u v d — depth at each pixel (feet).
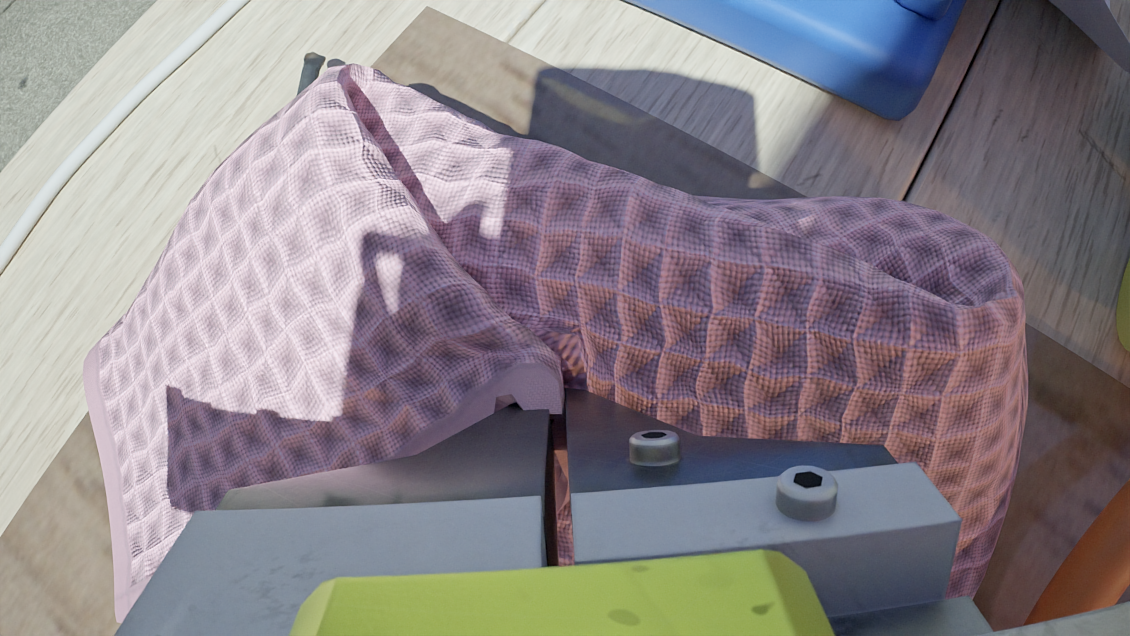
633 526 0.234
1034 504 0.527
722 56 0.691
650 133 0.653
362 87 0.497
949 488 0.417
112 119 0.691
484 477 0.281
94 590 0.538
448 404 0.434
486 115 0.668
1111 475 0.529
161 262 0.525
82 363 0.616
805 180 0.641
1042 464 0.537
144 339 0.538
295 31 0.730
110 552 0.549
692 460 0.285
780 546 0.221
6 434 0.597
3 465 0.587
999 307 0.361
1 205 0.681
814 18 0.601
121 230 0.661
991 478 0.423
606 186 0.442
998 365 0.370
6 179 0.692
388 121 0.494
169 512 0.509
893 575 0.228
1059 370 0.561
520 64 0.686
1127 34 0.688
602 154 0.648
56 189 0.673
